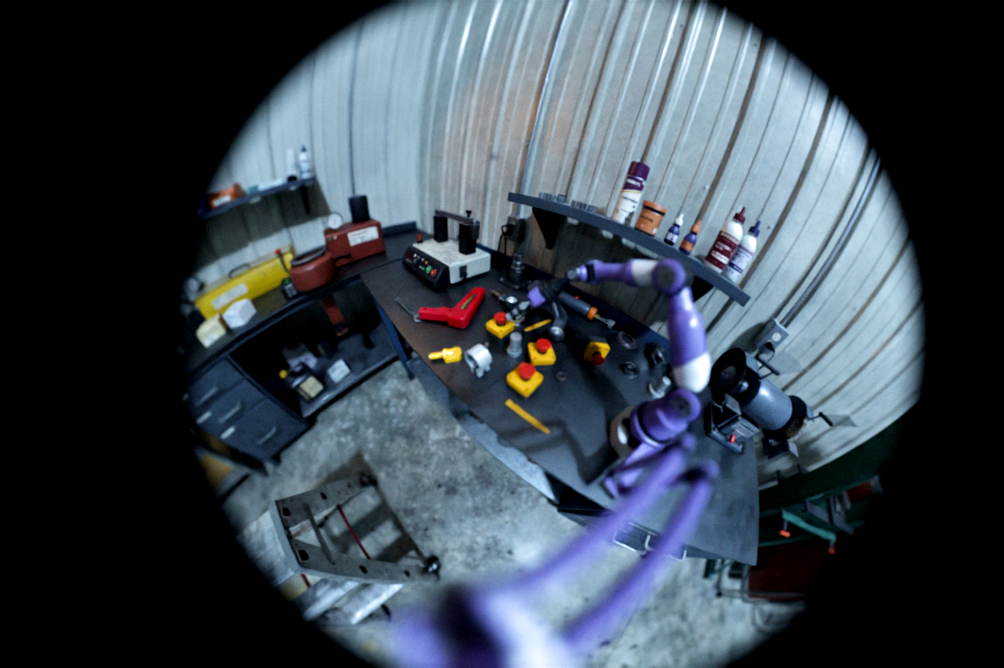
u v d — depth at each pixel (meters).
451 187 0.957
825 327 0.310
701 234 0.487
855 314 0.204
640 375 0.619
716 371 0.512
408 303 0.614
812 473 0.239
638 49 0.200
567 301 0.785
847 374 0.263
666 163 0.431
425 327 0.553
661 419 0.317
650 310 0.727
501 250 1.013
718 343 0.625
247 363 0.287
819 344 0.342
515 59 0.354
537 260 0.923
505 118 0.572
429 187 1.057
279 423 0.440
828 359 0.323
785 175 0.224
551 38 0.251
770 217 0.324
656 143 0.398
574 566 0.060
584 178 0.603
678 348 0.281
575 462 0.373
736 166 0.311
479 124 0.635
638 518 0.291
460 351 0.500
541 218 0.646
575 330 0.717
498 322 0.554
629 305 0.784
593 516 0.472
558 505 0.799
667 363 0.704
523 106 0.508
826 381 0.342
